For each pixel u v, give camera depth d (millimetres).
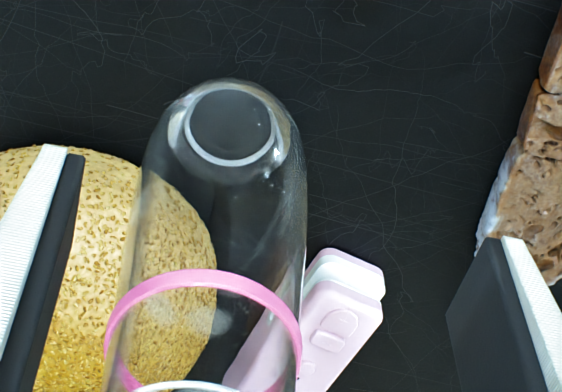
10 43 333
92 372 331
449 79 340
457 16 326
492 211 360
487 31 329
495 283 95
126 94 345
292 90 343
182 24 329
